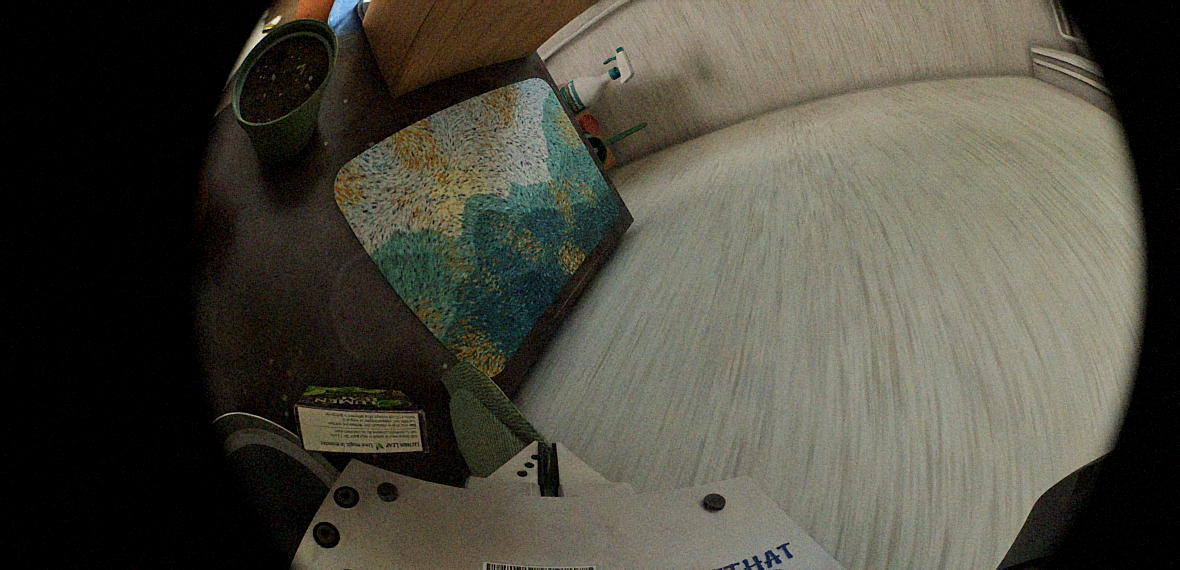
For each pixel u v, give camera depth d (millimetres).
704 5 626
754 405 167
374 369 146
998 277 124
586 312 344
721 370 199
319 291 115
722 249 319
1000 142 207
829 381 154
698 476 145
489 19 161
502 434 119
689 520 60
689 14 656
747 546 51
